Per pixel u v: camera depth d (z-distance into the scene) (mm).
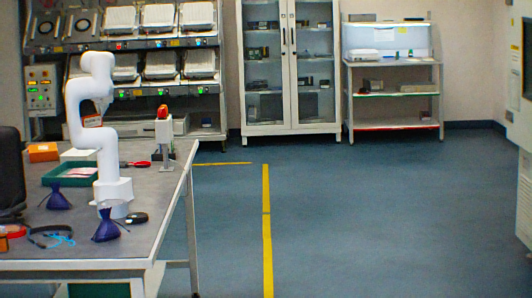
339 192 6134
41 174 3405
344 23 7884
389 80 8332
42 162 3645
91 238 2450
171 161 3567
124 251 2371
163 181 3210
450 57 8282
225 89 8067
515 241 4789
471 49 8264
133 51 7922
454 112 8402
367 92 7769
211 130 7908
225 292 4228
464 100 8376
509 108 4326
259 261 4688
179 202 6027
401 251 4743
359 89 7817
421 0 8160
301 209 5723
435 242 4870
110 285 3557
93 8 7851
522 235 4386
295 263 4630
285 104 7826
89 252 2368
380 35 8146
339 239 5025
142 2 7865
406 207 5653
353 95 7738
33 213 2803
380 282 4270
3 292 4269
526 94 4002
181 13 7778
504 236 4898
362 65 7639
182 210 5810
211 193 6253
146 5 7732
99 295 3565
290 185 6404
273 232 5224
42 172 3442
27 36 7634
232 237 5153
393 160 7123
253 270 4543
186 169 3424
